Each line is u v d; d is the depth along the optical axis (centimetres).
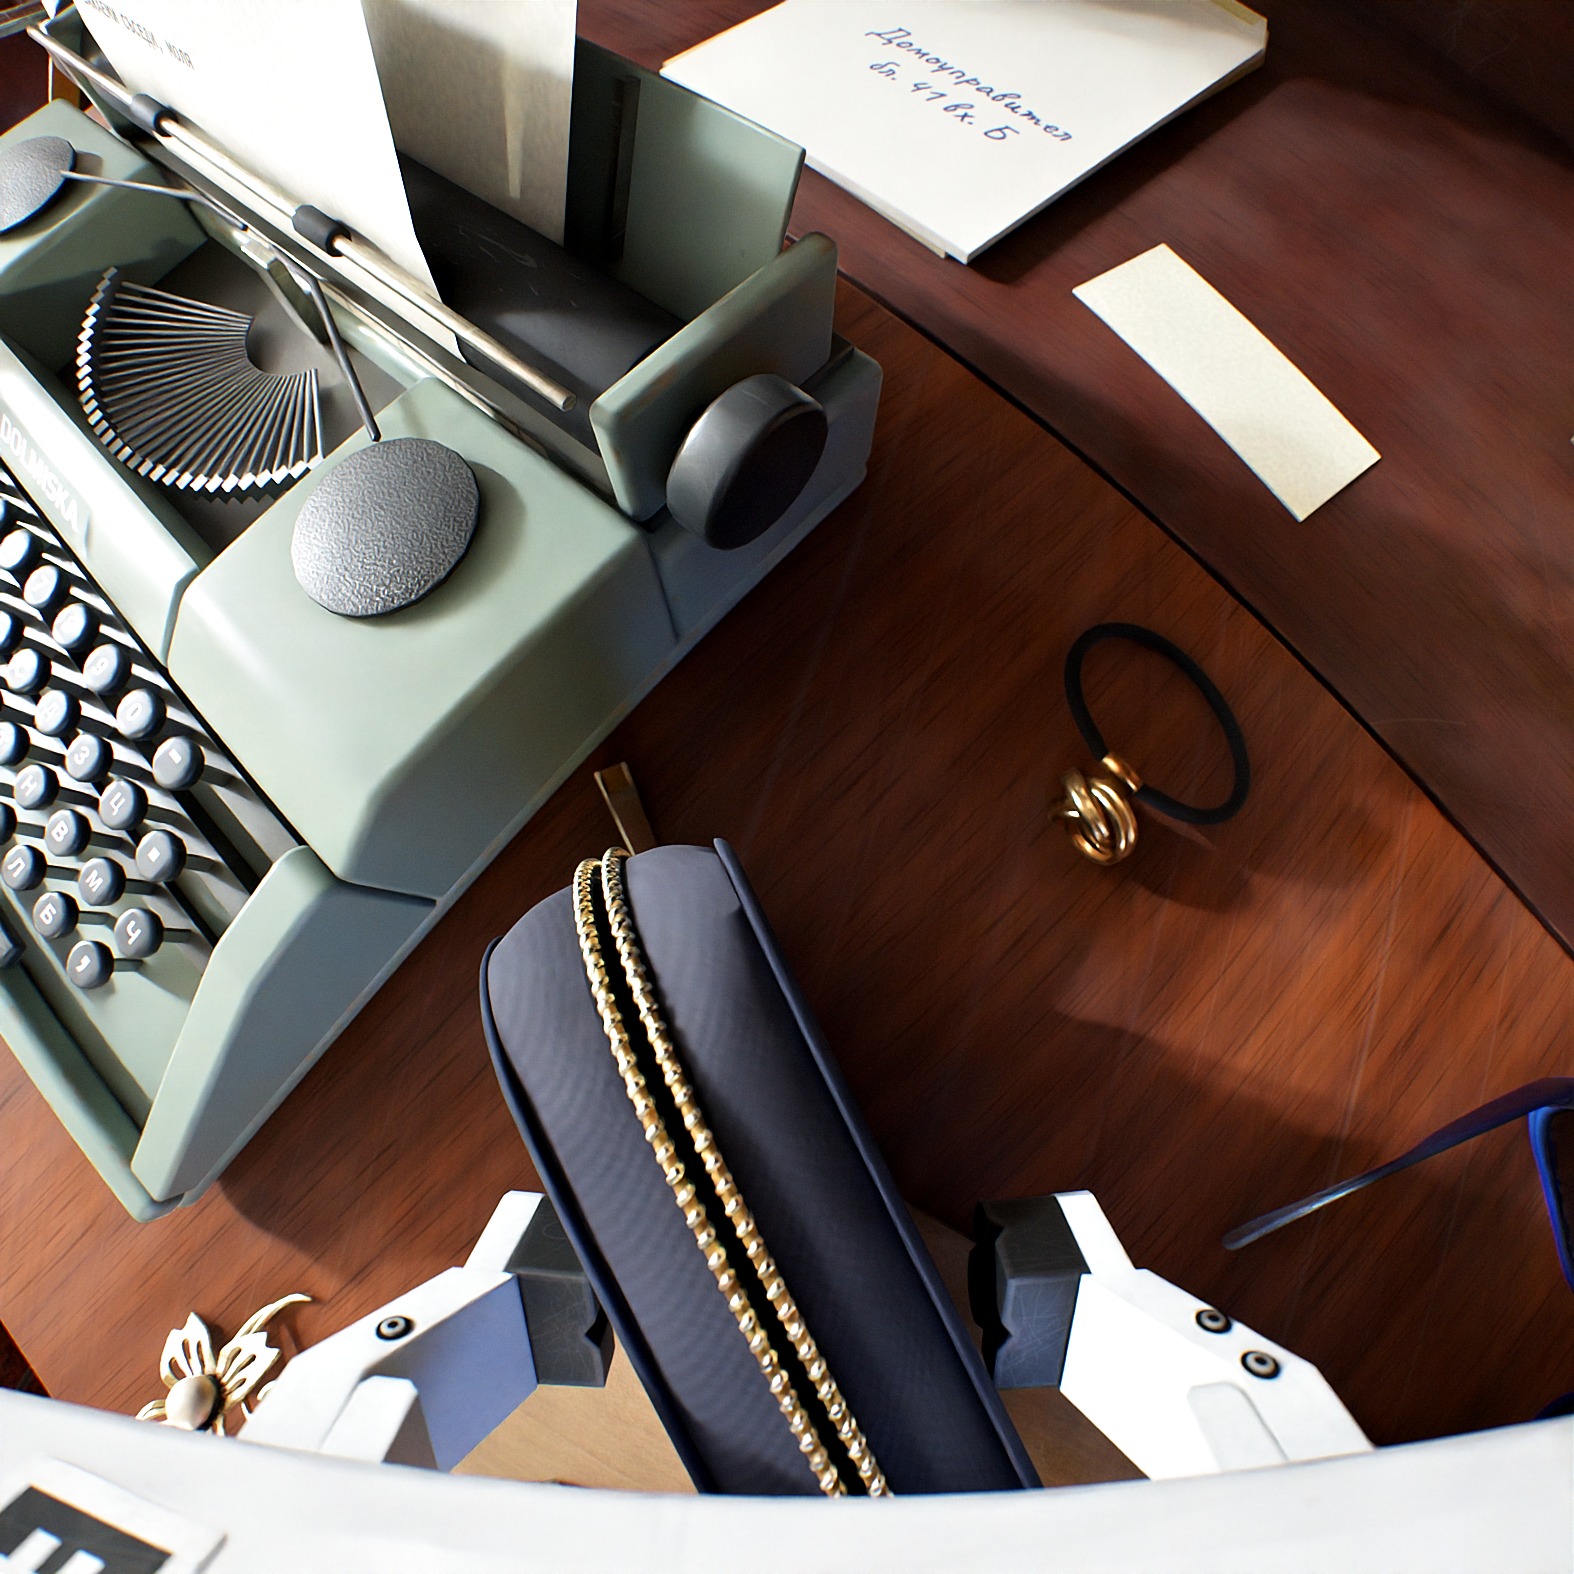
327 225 13.0
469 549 14.4
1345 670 22.1
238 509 18.3
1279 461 23.4
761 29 26.9
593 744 20.4
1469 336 24.9
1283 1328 18.3
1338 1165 19.2
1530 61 26.4
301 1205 19.3
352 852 14.1
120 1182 16.5
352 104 10.3
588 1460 17.6
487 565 14.6
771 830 21.2
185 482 16.5
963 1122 19.7
